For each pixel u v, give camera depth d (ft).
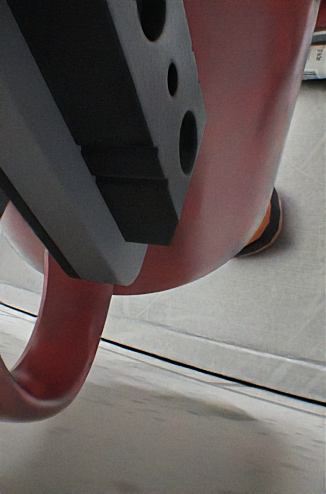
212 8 0.181
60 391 0.258
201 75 0.210
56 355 0.298
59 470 0.263
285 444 0.475
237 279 1.372
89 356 0.304
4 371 0.164
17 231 0.340
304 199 1.300
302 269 1.249
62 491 0.233
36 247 0.345
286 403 0.822
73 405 0.447
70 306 0.318
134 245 0.182
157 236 0.164
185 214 0.301
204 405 0.630
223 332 1.353
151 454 0.346
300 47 0.247
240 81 0.225
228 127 0.250
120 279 0.172
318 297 1.198
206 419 0.534
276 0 0.195
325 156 1.291
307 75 1.326
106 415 0.441
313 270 1.228
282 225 1.324
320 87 1.357
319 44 1.397
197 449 0.390
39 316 0.320
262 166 0.314
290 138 1.381
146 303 1.569
